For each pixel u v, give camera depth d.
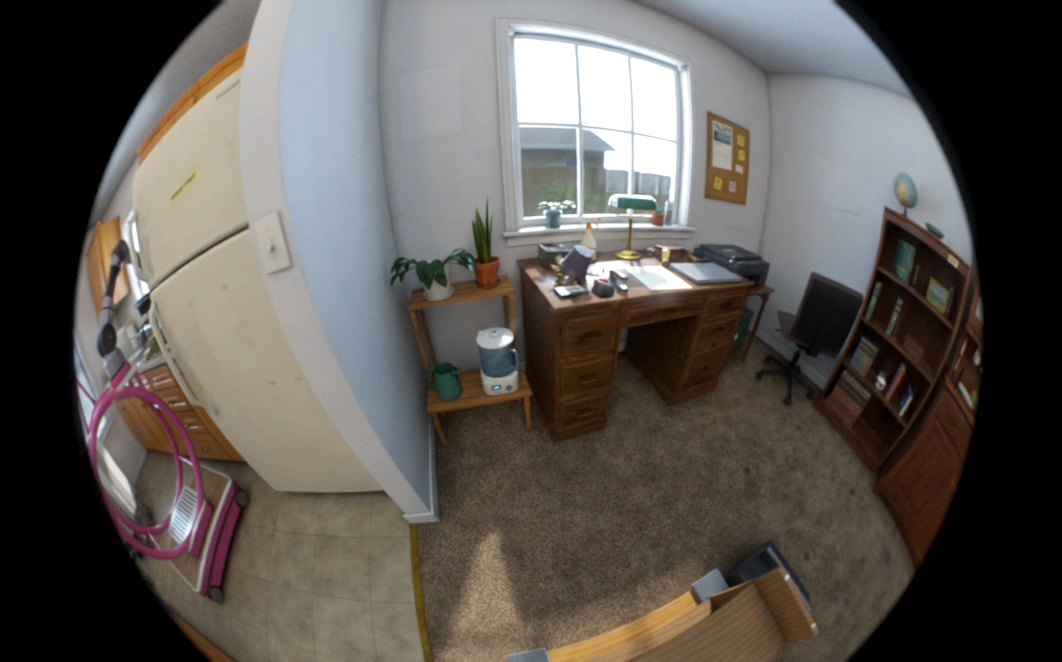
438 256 1.335
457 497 1.101
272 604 0.421
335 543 0.813
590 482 1.142
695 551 0.775
